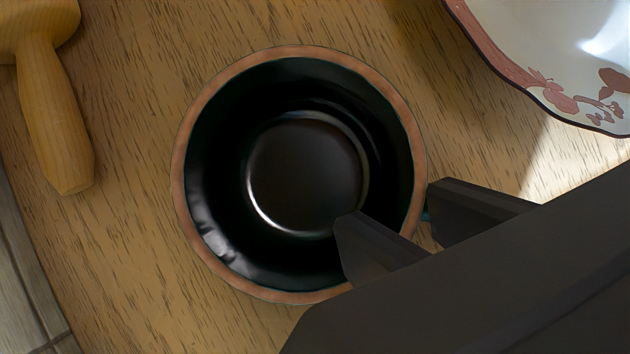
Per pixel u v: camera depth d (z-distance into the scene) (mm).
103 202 231
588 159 224
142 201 230
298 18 227
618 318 56
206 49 228
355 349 63
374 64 226
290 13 227
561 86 195
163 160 230
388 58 226
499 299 64
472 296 66
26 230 235
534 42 211
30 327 203
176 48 229
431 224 151
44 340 209
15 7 176
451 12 174
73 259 232
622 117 180
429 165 226
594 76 205
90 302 232
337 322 69
